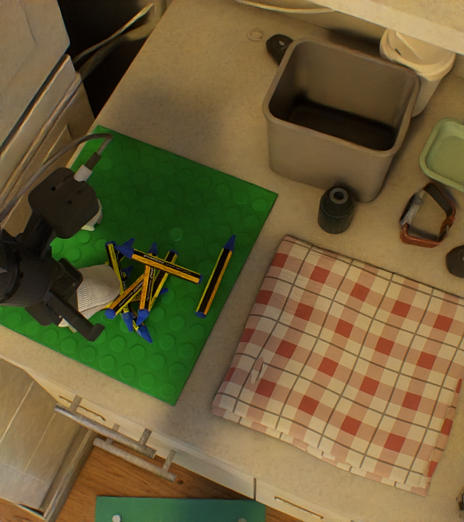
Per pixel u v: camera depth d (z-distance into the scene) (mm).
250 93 998
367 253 903
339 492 792
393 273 888
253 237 911
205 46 1031
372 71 874
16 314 877
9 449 1289
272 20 1048
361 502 787
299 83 939
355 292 876
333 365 843
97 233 917
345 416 819
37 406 1342
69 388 845
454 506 782
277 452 811
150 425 826
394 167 949
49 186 645
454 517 777
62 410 912
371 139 962
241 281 892
